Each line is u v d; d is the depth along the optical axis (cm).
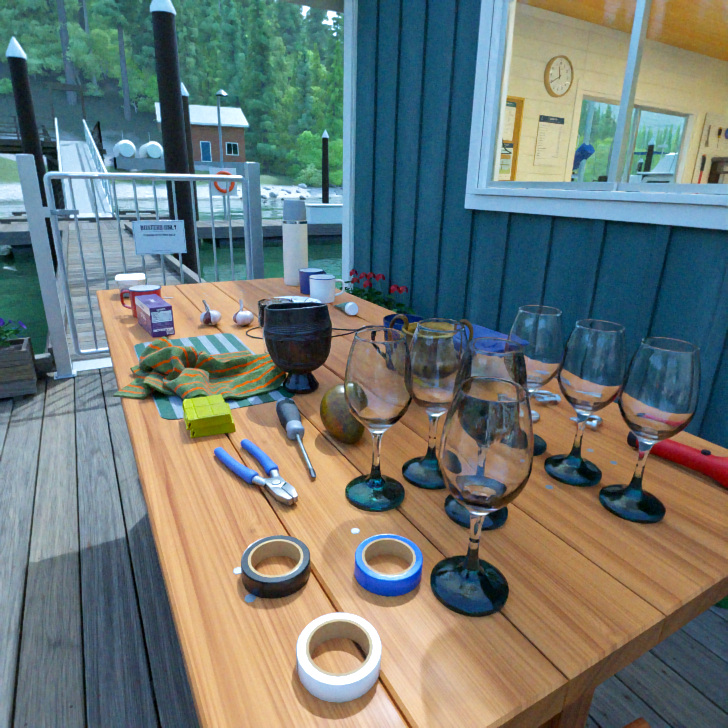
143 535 167.4
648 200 166.7
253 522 56.9
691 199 154.8
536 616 45.2
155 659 123.7
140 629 132.2
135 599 141.7
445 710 36.8
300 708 36.7
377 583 46.8
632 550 53.8
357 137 334.7
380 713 36.5
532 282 222.1
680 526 57.8
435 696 37.8
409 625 44.0
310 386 92.1
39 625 132.1
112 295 167.1
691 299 164.0
